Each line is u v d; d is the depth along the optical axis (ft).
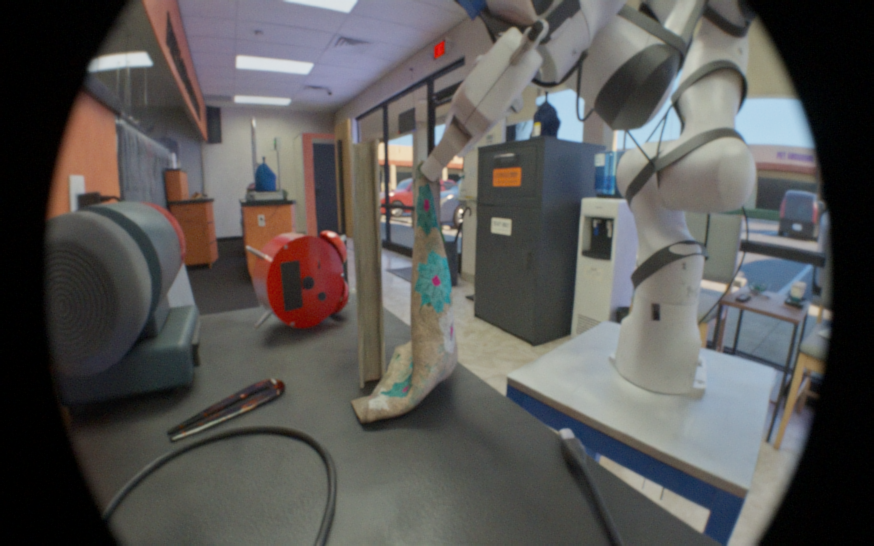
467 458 0.847
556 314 8.574
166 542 0.571
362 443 0.897
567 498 0.721
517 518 0.678
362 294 1.118
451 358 1.120
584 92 1.294
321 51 15.760
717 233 6.296
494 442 0.903
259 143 26.629
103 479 0.679
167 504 0.660
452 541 0.631
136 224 0.925
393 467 0.817
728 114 1.609
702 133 1.592
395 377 1.171
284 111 27.163
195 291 12.838
